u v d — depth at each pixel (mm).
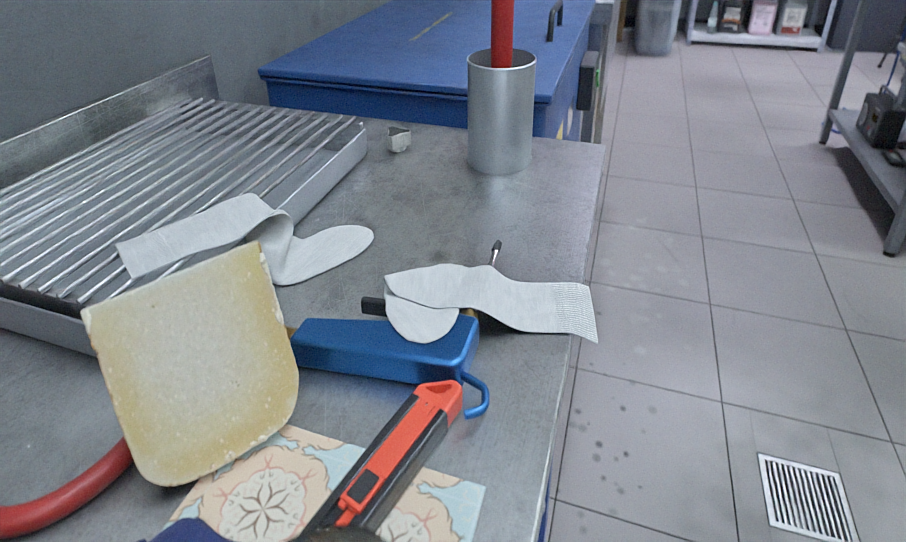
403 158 678
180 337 302
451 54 924
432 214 565
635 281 2089
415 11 1219
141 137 629
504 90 591
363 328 388
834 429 1526
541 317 427
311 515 301
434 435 326
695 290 2036
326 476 320
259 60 978
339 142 682
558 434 1533
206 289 306
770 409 1585
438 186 615
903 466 1426
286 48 1050
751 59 4410
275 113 698
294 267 489
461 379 365
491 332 418
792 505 1349
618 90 3881
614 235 2354
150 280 476
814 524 1307
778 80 3970
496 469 322
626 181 2755
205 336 308
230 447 321
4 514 290
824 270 2115
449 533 291
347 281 475
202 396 311
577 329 418
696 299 1994
